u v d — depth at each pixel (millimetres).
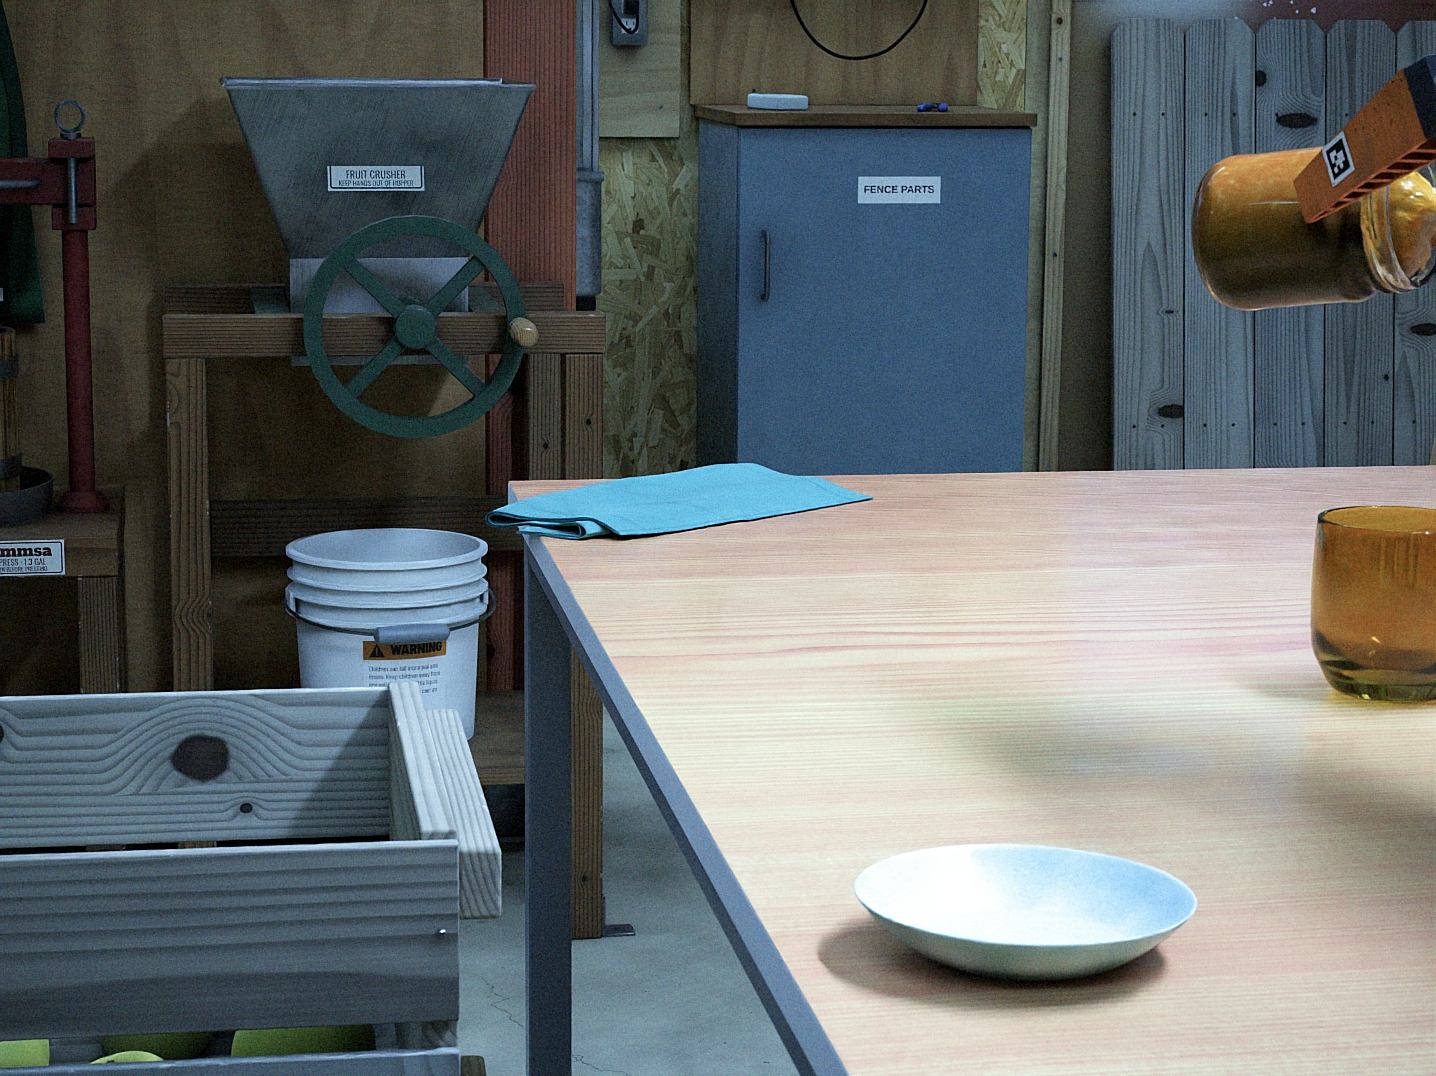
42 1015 1222
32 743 1494
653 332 5938
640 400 5958
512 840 3874
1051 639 1518
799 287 5515
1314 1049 917
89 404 3439
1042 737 1311
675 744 1293
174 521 3288
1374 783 1237
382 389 3757
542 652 2001
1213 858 1124
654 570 1696
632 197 5881
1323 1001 962
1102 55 5993
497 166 3370
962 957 965
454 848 1237
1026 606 1602
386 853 1233
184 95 3648
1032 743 1300
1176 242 6002
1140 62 5960
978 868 1057
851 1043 918
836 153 5481
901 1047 915
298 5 3653
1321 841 1149
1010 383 5621
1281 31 6008
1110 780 1238
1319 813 1189
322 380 3256
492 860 1262
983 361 5604
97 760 1501
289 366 3731
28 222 3608
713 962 3383
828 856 1122
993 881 1054
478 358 3772
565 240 3764
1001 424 5633
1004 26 5953
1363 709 1370
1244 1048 917
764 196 5472
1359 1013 950
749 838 1146
